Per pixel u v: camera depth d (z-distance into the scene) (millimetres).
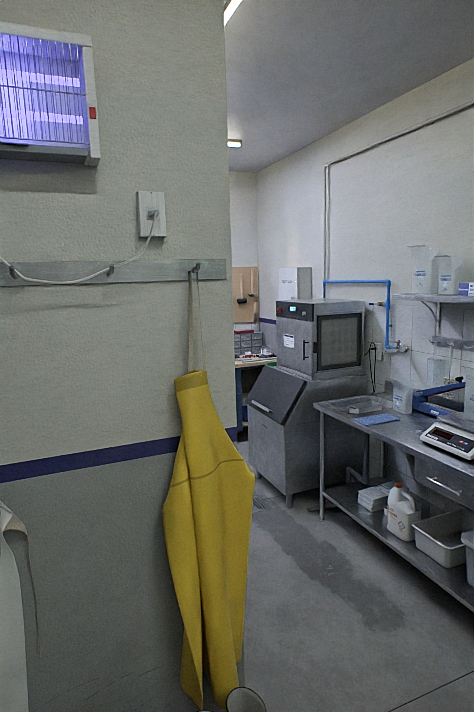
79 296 1210
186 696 1540
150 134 1214
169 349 1327
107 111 1165
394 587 2497
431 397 2877
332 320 3266
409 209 2924
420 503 2823
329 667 2003
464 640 2126
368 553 2805
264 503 3460
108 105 1164
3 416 1186
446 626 2212
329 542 2933
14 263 1133
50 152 1053
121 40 1152
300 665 2018
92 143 1082
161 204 1219
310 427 3290
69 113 1129
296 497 3537
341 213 3593
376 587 2501
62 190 1155
